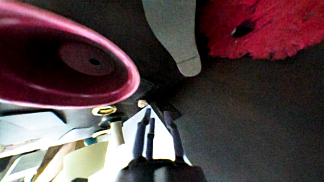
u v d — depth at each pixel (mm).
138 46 173
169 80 348
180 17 121
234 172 226
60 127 260
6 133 189
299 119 207
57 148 753
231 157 240
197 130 317
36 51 89
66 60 129
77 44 120
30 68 85
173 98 443
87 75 158
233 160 236
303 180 173
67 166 320
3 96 65
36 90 87
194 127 327
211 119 308
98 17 115
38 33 72
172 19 126
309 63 238
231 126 270
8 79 72
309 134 191
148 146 117
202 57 326
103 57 150
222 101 314
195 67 195
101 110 288
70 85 120
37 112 178
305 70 236
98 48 135
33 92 84
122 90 153
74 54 128
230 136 261
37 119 191
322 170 167
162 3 113
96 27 122
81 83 136
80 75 146
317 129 188
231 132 263
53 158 691
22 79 78
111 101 133
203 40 251
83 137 396
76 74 141
